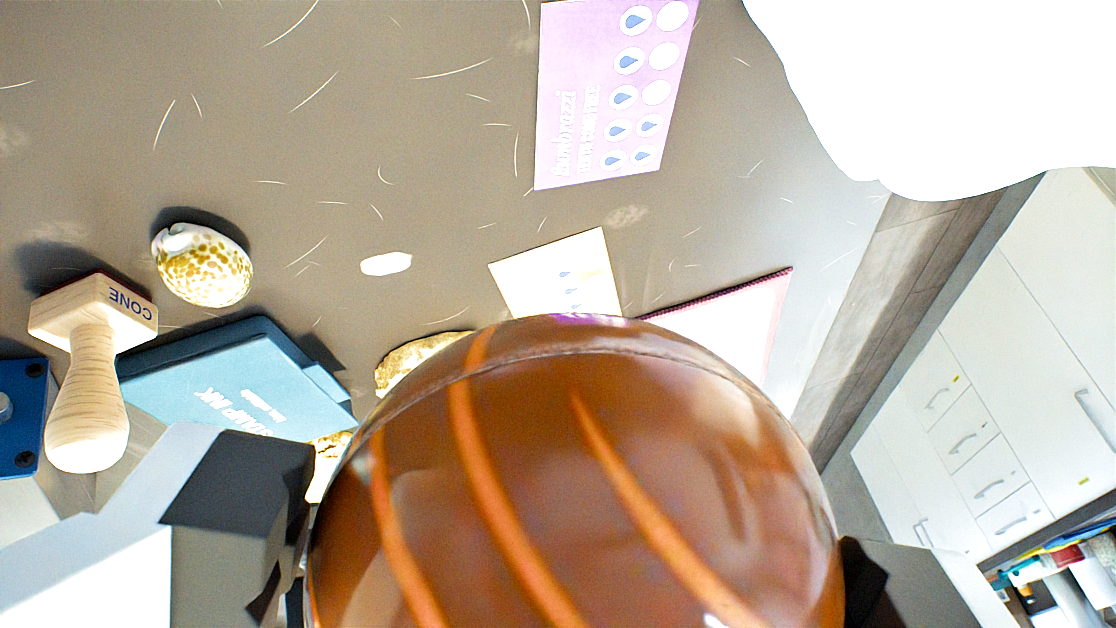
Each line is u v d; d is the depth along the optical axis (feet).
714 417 0.238
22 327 0.944
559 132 0.912
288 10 0.690
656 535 0.208
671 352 0.258
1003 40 0.317
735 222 1.192
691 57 0.874
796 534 0.231
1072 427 7.350
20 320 0.932
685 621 0.203
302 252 0.971
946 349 9.194
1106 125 0.336
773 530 0.225
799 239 1.291
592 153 0.960
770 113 0.995
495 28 0.767
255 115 0.775
